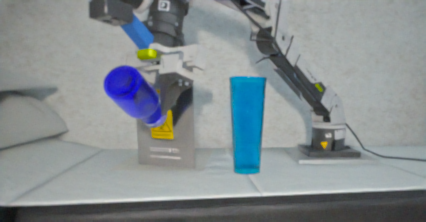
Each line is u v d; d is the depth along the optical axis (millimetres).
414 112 1199
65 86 954
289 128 1115
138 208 484
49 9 909
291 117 1109
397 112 1185
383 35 1117
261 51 702
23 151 740
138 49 501
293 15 1044
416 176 692
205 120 1053
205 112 1048
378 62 1133
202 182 611
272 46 668
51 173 642
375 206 561
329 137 857
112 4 421
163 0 494
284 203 530
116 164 764
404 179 662
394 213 571
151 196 518
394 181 644
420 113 1204
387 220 570
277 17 645
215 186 584
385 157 907
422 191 590
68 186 566
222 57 1026
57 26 921
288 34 680
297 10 1043
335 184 613
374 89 1149
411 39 1140
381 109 1170
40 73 935
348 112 1147
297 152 914
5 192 501
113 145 1012
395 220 574
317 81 774
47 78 941
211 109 1050
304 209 536
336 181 636
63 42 931
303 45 1069
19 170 612
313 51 1080
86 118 982
